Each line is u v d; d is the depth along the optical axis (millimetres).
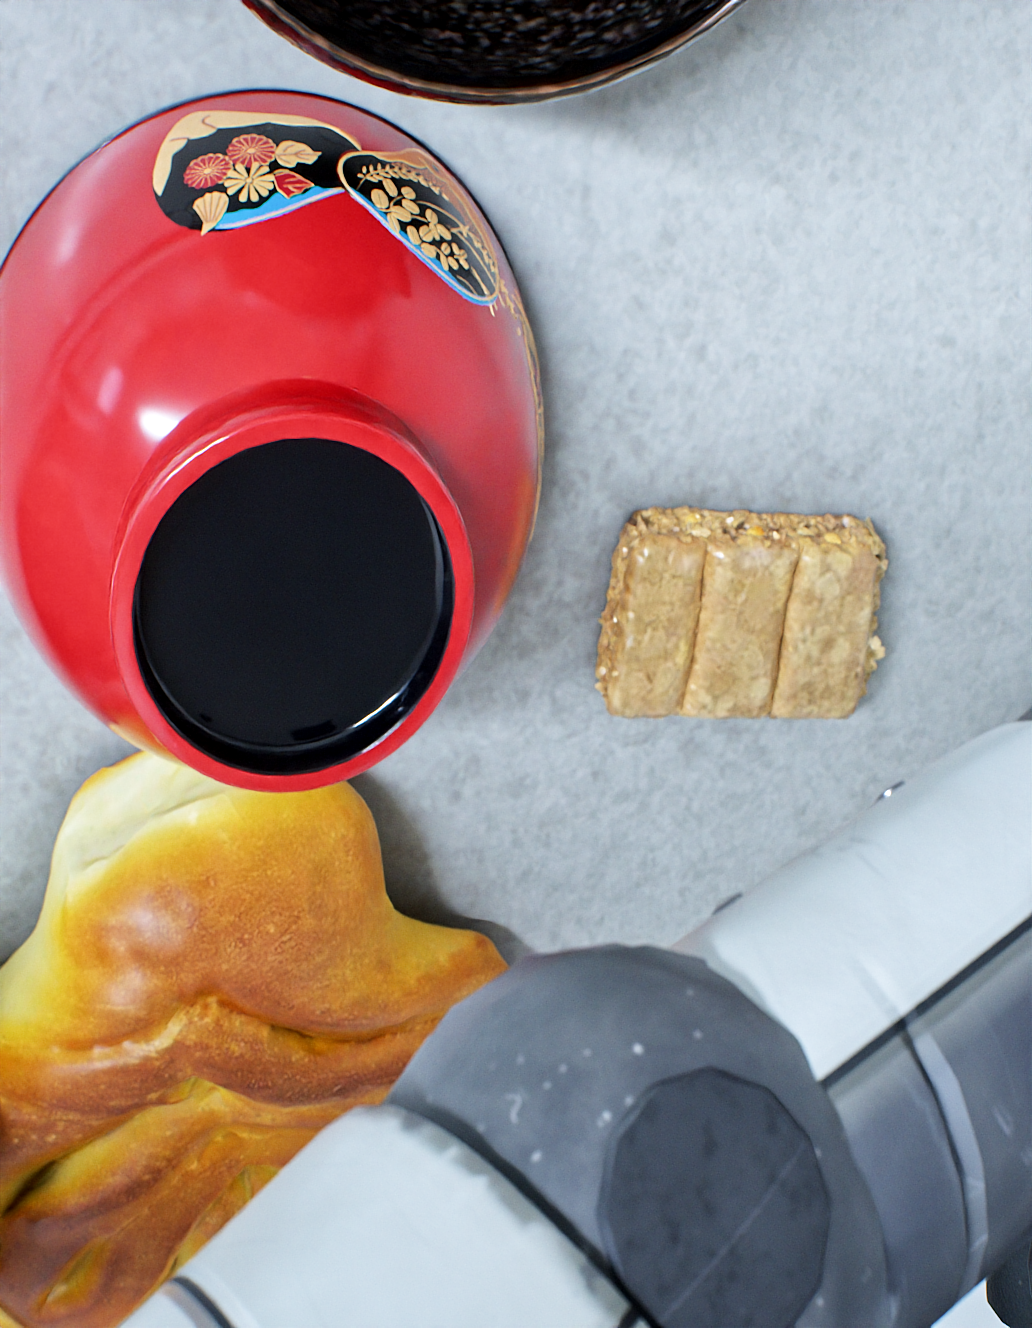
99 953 382
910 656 442
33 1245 405
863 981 102
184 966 382
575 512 398
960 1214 101
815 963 102
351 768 332
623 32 276
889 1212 98
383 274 312
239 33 326
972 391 407
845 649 416
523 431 339
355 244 310
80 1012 386
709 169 364
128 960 381
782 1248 92
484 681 415
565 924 458
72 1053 388
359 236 311
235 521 307
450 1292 85
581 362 380
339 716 333
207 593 313
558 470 392
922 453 413
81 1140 397
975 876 107
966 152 376
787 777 452
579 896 455
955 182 379
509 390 333
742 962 103
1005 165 379
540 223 361
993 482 422
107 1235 406
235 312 302
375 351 310
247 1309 86
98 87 324
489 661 413
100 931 381
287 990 391
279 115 322
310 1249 88
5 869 407
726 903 113
